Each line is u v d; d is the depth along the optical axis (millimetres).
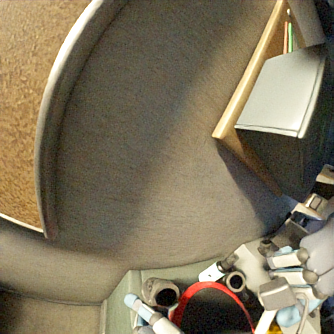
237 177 162
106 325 198
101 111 75
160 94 83
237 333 84
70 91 56
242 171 160
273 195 272
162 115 92
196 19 56
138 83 74
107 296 293
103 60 57
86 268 158
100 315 311
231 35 69
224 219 209
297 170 82
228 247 335
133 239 151
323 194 797
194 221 175
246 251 365
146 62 68
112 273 191
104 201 109
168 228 162
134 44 58
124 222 131
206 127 110
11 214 61
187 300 140
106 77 64
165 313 85
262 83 77
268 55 73
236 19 59
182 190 136
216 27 62
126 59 62
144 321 65
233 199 186
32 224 75
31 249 99
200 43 69
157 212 139
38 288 161
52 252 116
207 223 192
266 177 170
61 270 142
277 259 67
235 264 375
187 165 122
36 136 50
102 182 100
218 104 102
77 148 80
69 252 126
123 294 164
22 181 58
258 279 267
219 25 61
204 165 130
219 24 61
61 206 94
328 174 561
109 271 183
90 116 73
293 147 58
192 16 54
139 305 79
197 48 71
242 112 95
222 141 106
